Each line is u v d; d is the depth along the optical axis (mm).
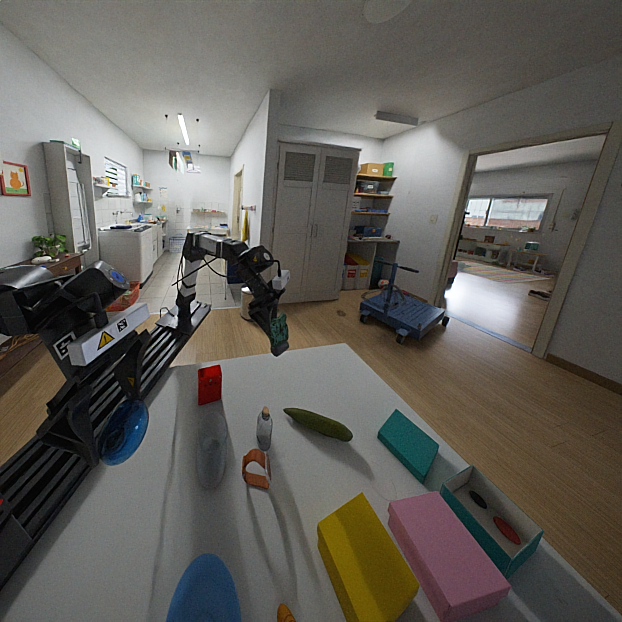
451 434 1004
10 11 1170
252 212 2410
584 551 667
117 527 310
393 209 2816
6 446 882
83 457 206
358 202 2839
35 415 1012
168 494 347
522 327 1999
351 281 2729
